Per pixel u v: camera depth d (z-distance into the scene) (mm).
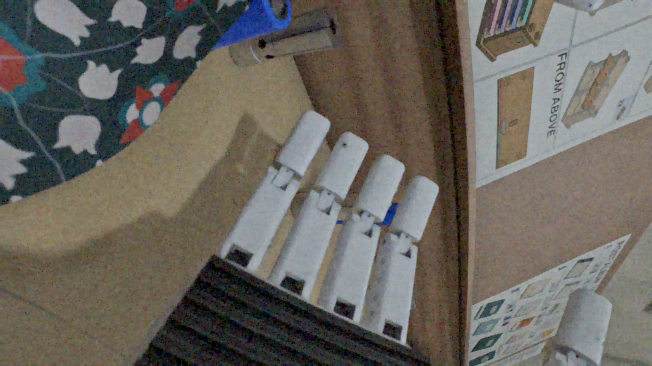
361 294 110
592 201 351
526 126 249
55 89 86
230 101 168
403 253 134
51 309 85
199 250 143
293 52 159
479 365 699
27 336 80
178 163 134
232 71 169
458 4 164
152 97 94
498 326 544
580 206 351
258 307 72
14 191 76
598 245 436
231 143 168
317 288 257
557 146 273
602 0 76
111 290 101
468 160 240
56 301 86
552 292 508
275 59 210
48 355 84
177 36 96
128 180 111
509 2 181
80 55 91
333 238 292
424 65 211
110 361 99
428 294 445
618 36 212
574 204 344
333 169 133
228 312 66
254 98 188
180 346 53
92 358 94
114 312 102
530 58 209
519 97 229
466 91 201
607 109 258
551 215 346
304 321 77
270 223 111
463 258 351
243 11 85
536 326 614
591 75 230
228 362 57
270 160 203
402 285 120
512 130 248
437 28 190
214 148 156
